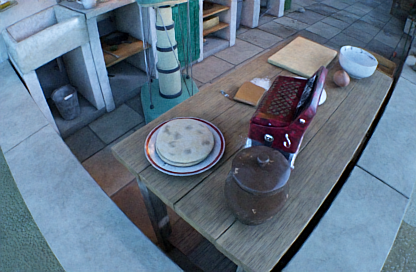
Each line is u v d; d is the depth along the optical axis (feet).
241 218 2.185
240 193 2.026
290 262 2.570
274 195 1.987
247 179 1.955
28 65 4.813
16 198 5.288
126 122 7.074
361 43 10.954
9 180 5.630
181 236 4.297
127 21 7.557
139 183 3.341
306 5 14.182
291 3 14.223
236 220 2.392
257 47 10.000
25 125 3.997
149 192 3.320
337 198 3.096
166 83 6.483
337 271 2.450
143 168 2.763
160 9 5.305
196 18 7.901
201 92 3.650
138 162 2.816
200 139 2.854
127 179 5.808
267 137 2.316
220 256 4.056
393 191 3.114
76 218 2.884
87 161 6.134
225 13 9.220
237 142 3.021
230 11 9.021
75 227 2.801
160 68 6.250
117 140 6.619
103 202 3.060
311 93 2.283
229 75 3.942
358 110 3.443
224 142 2.928
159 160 2.772
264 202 1.988
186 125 2.983
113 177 5.834
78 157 6.212
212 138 2.892
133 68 8.513
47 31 4.796
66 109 6.495
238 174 1.995
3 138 3.778
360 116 3.356
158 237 4.366
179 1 4.933
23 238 4.613
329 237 2.741
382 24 13.347
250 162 2.047
